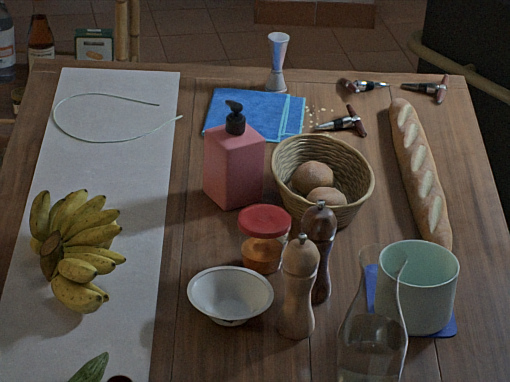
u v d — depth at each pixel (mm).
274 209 2087
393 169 2380
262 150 2211
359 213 2254
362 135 2467
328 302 2039
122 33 3223
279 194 2292
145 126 2464
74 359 1895
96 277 2062
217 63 4310
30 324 1957
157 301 2021
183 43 4421
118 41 3236
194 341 1944
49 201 2072
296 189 2299
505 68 2987
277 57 2564
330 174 2282
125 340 1936
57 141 2403
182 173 2335
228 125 2189
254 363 1909
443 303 1946
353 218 2216
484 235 2214
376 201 2288
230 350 1931
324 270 2015
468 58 3067
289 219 2064
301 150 2333
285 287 1930
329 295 2042
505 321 2020
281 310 1956
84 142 2405
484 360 1939
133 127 2459
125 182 2298
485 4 2976
